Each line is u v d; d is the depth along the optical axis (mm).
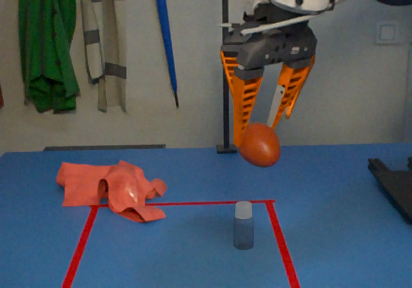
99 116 2488
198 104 2476
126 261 1198
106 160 1806
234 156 1818
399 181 1483
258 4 1034
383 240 1260
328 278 1117
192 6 2365
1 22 2378
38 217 1412
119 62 2370
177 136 2514
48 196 1538
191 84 2452
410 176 1514
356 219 1365
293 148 1881
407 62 2430
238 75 807
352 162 1742
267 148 869
